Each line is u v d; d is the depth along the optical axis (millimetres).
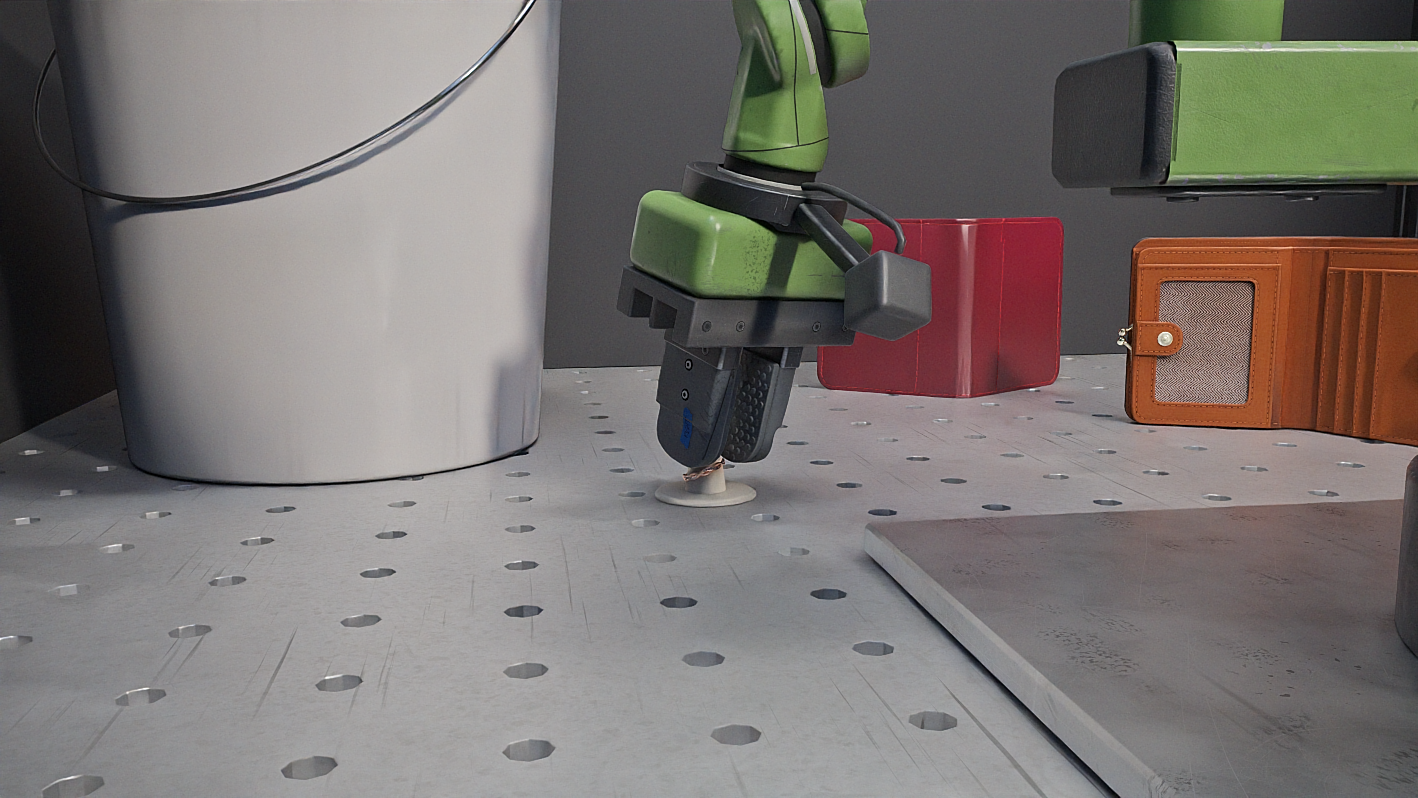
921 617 396
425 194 577
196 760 299
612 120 975
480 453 627
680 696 334
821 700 331
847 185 1013
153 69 547
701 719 319
